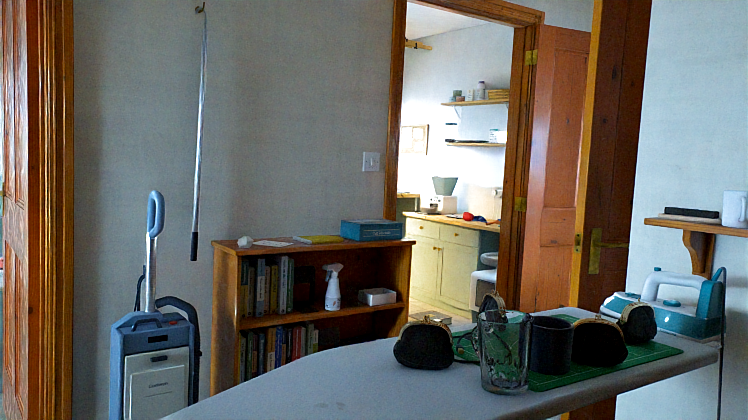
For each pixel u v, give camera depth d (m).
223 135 2.206
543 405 0.905
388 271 2.572
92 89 1.937
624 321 1.207
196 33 2.112
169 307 2.154
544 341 1.012
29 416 2.045
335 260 2.514
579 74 3.236
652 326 1.238
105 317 2.031
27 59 1.935
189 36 2.098
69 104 1.885
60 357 1.952
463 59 5.143
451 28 5.165
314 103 2.415
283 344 2.248
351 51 2.493
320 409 0.844
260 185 2.313
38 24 1.896
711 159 1.526
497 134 4.701
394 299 2.463
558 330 1.006
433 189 5.491
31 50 1.939
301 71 2.366
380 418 0.824
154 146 2.066
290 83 2.344
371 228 2.370
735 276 1.483
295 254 2.399
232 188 2.247
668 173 1.617
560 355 1.013
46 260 1.912
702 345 1.250
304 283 2.437
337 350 1.098
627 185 1.940
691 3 1.564
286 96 2.339
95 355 2.025
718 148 1.512
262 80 2.274
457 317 4.611
